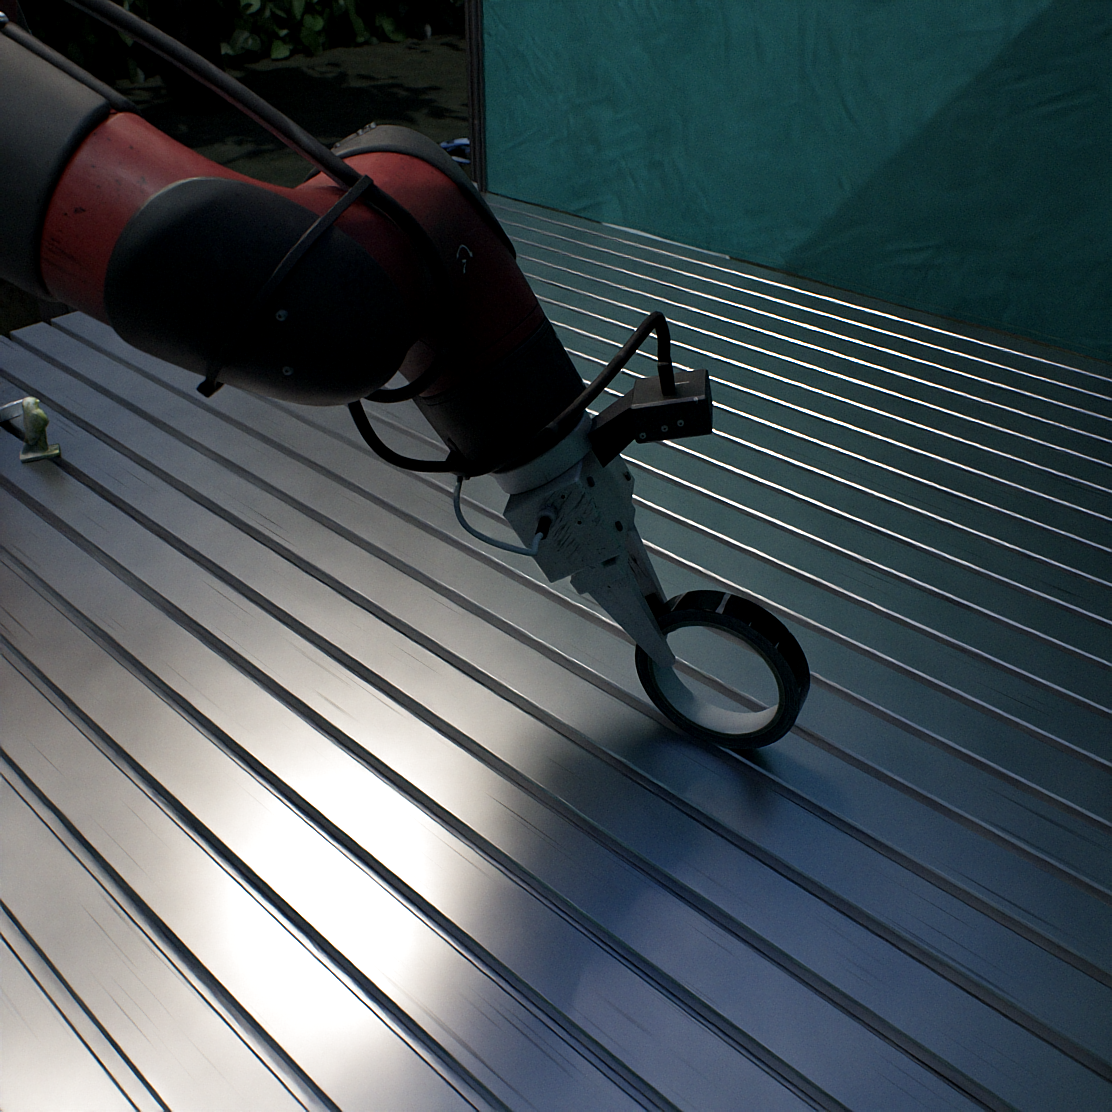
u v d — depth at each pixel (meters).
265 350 0.362
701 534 0.825
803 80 1.199
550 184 1.537
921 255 1.198
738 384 1.045
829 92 1.184
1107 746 0.624
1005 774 0.607
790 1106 0.440
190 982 0.483
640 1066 0.453
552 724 0.642
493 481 0.874
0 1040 0.456
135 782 0.600
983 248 1.150
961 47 1.063
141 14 5.857
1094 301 1.096
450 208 0.447
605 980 0.488
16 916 0.510
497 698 0.650
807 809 0.591
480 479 0.876
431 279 0.415
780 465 0.907
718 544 0.801
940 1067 0.461
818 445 0.948
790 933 0.511
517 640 0.698
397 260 0.387
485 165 1.597
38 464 0.883
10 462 0.885
